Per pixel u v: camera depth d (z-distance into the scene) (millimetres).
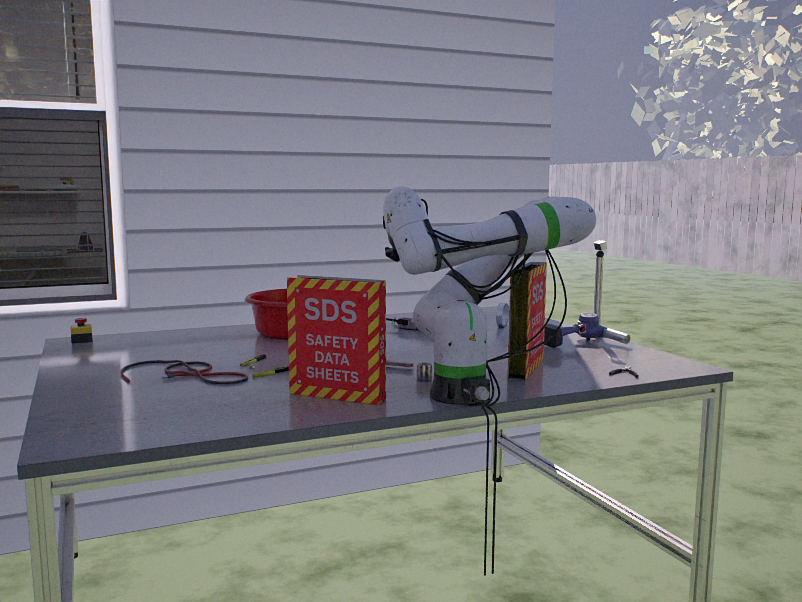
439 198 3249
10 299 2619
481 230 1827
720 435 2207
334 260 3095
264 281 2988
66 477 1484
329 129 3004
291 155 2956
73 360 2293
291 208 2988
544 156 3435
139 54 2678
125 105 2684
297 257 3029
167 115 2747
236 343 2543
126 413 1765
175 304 2860
